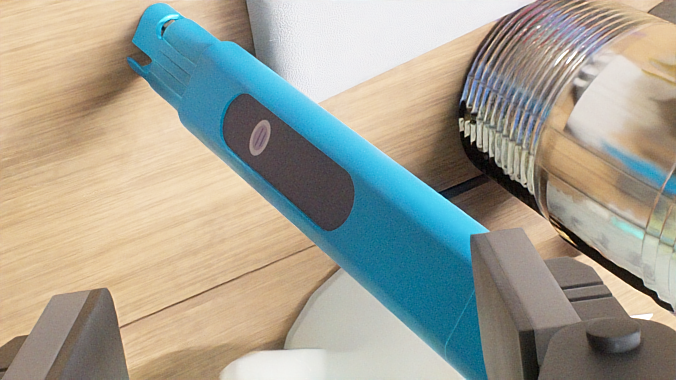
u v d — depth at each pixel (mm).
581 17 360
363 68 322
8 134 292
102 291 150
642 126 322
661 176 315
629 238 326
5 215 303
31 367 128
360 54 319
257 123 255
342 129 240
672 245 314
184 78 279
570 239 356
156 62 289
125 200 322
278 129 249
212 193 339
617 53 339
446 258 208
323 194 235
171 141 322
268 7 299
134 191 322
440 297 207
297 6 299
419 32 328
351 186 230
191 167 330
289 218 244
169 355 361
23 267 314
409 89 365
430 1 325
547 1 371
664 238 314
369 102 358
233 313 368
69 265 322
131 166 318
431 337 208
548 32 362
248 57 268
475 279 154
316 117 244
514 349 124
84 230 319
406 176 225
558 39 357
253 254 360
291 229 364
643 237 322
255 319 375
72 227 316
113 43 297
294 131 245
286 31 303
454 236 209
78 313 143
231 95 262
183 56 281
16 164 298
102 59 297
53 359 130
